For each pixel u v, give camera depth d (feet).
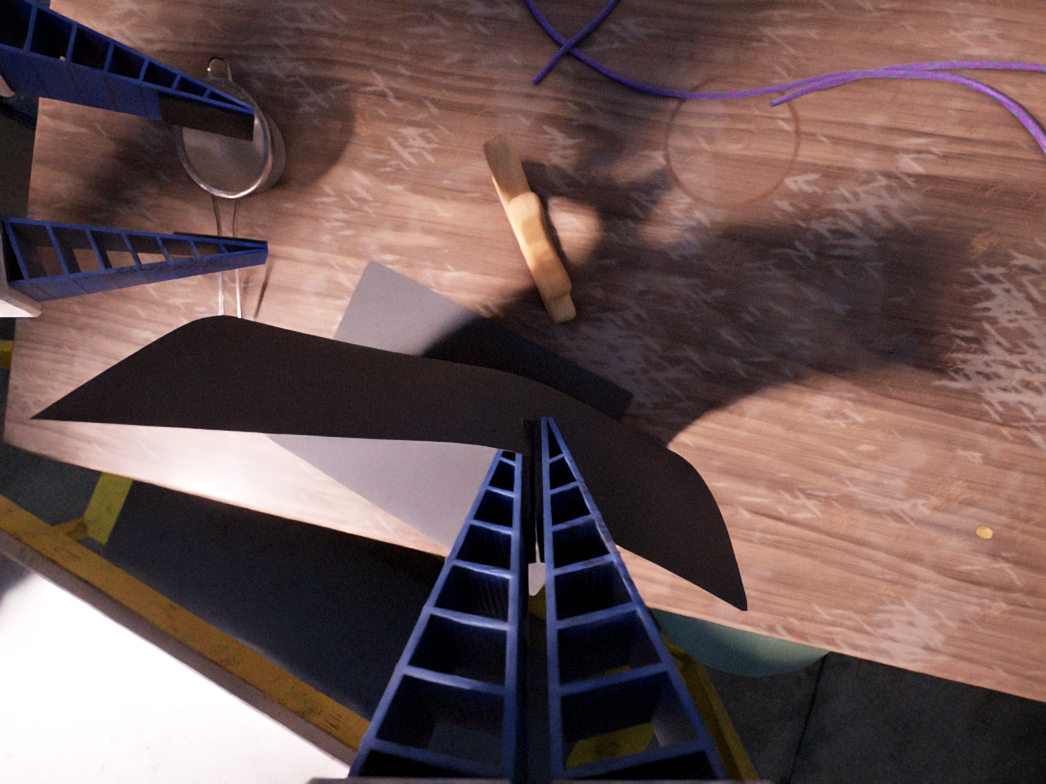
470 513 0.298
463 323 1.030
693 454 0.997
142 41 1.074
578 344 1.009
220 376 0.337
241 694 1.166
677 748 0.182
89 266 1.126
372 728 0.199
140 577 2.661
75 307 1.138
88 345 1.141
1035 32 0.875
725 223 0.960
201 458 1.127
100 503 3.035
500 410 0.367
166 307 1.111
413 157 1.022
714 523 0.581
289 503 1.109
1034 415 0.919
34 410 1.170
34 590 1.196
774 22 0.925
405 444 0.875
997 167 0.898
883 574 0.970
